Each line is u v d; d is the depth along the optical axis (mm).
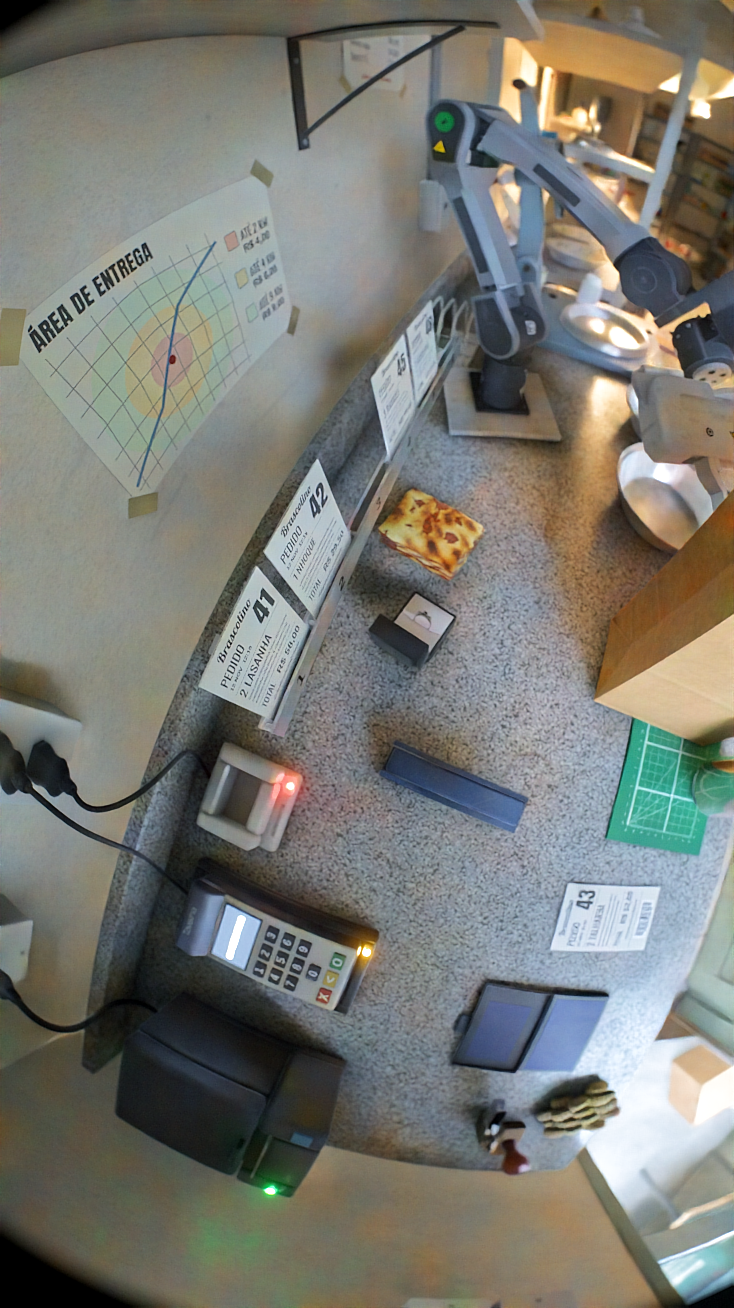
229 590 369
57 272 123
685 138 1517
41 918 238
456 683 412
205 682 207
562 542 469
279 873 346
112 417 233
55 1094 126
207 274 240
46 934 241
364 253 451
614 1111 207
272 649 268
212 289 256
